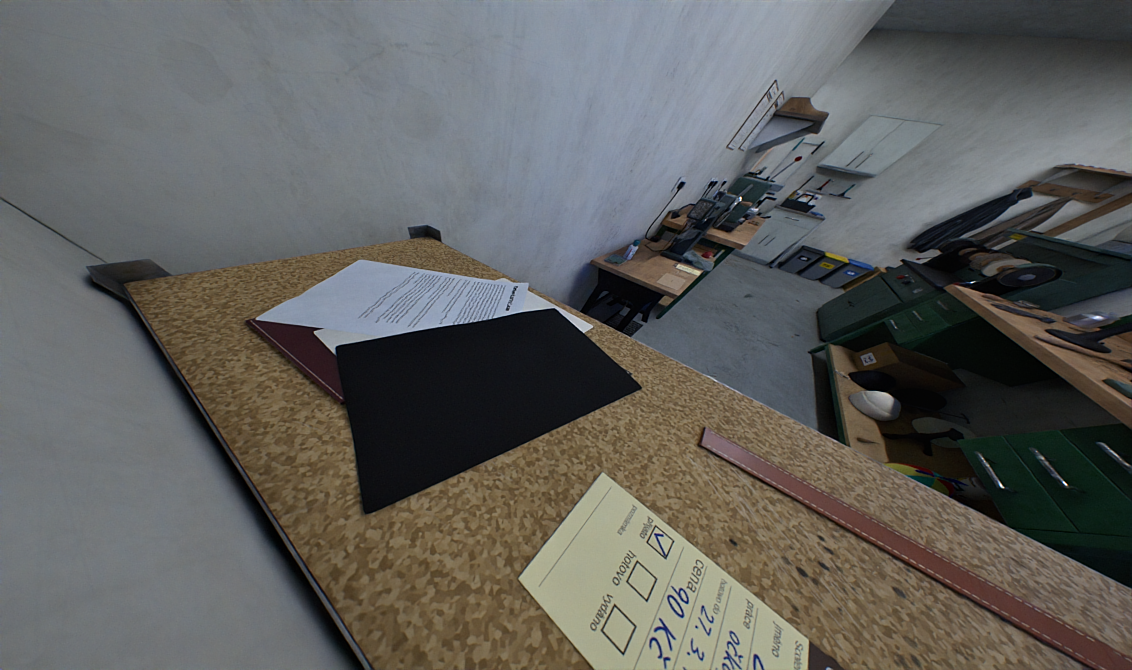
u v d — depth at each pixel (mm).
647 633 108
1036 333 1036
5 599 53
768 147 2050
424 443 152
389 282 272
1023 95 2257
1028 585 150
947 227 2874
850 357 1863
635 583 120
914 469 1064
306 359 178
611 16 419
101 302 180
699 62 678
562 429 175
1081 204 2405
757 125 1524
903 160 2805
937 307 1466
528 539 126
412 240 360
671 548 133
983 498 1039
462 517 129
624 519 139
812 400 1659
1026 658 124
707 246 2841
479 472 146
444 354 203
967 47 2266
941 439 1295
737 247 1450
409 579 109
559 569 119
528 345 232
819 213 3375
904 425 1395
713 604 119
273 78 237
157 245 260
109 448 96
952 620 131
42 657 50
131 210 235
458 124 376
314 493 126
